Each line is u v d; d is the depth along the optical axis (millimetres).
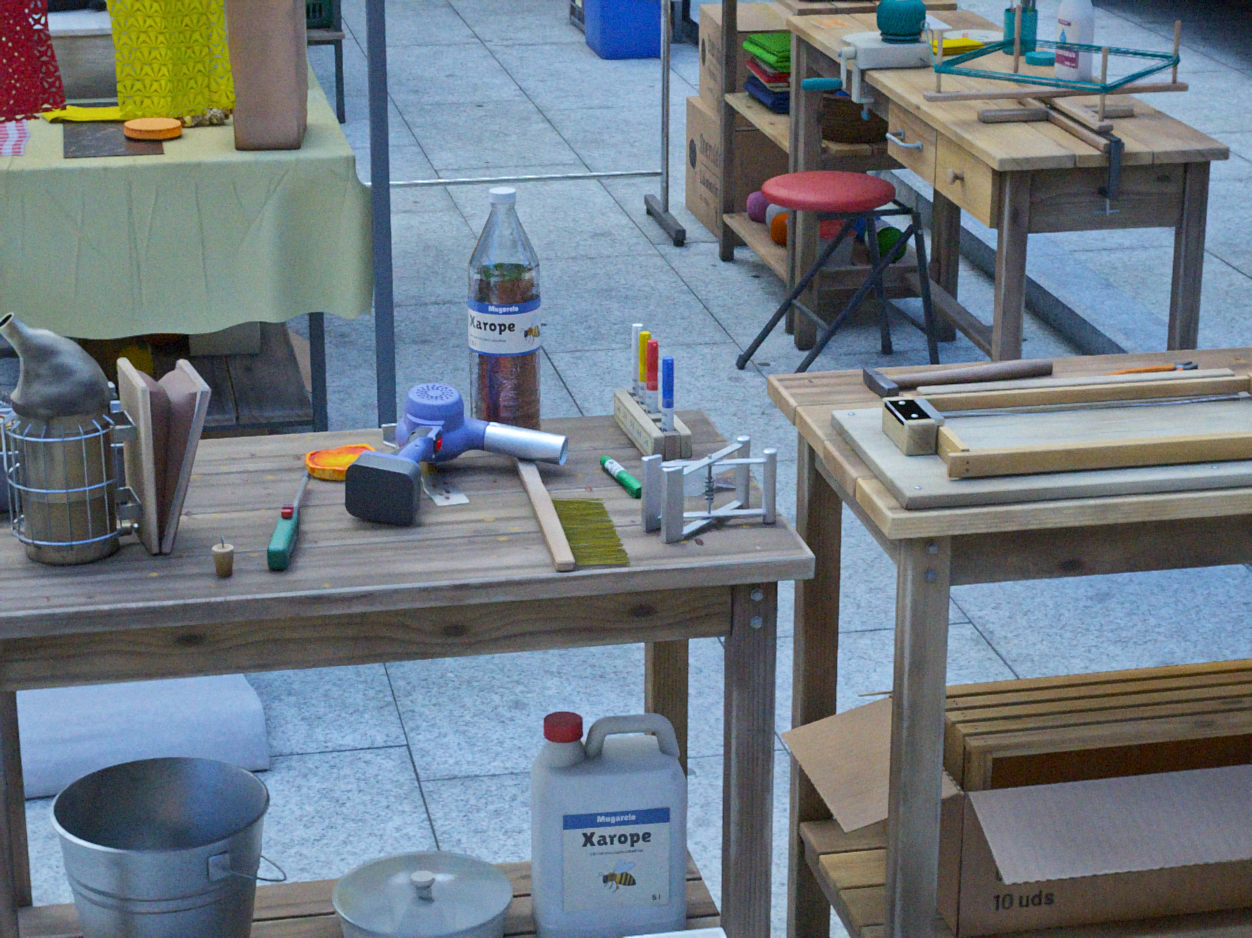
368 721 4454
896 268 6444
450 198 7902
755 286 6992
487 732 4412
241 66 4548
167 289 4582
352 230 4607
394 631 2955
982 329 5998
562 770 3273
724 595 3018
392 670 4650
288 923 3397
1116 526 3086
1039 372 3474
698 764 4297
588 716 4470
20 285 4525
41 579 2920
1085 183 4952
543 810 3274
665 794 3279
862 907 3394
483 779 4246
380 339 4639
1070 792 3261
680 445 3265
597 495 3172
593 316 6724
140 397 2920
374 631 2950
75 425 2911
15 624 2833
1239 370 3502
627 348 6469
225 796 3329
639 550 3002
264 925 3392
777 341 6522
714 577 2971
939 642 3078
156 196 4523
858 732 3456
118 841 3332
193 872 3133
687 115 7691
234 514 3112
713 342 6511
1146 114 5213
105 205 4510
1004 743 3285
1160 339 6183
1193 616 4881
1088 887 3334
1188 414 3228
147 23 4375
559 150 8502
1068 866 3167
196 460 3291
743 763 3079
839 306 6813
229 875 3157
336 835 4068
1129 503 3041
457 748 4354
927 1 6396
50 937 3364
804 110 6262
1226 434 3103
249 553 2993
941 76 5105
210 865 3135
